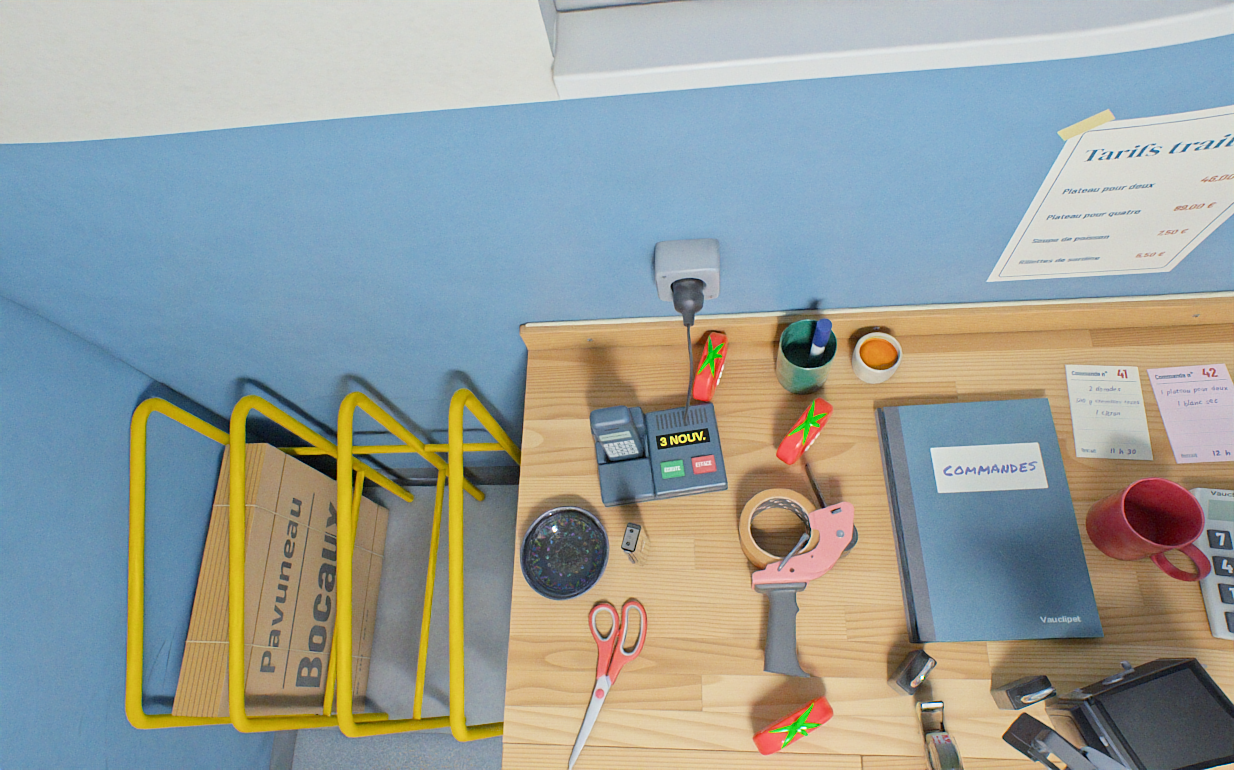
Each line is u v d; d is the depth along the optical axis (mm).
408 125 737
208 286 1045
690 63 629
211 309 1109
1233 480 972
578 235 906
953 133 731
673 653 988
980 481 991
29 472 1114
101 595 1235
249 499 1368
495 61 660
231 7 611
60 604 1160
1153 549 881
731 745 941
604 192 827
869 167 781
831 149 756
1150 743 794
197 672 1268
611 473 1050
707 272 896
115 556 1267
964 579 952
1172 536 920
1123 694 812
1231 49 641
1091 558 961
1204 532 938
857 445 1053
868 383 1082
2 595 1075
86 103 718
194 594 1458
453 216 876
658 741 953
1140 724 801
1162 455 994
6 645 1082
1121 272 957
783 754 929
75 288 1058
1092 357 1052
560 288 1026
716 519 1042
